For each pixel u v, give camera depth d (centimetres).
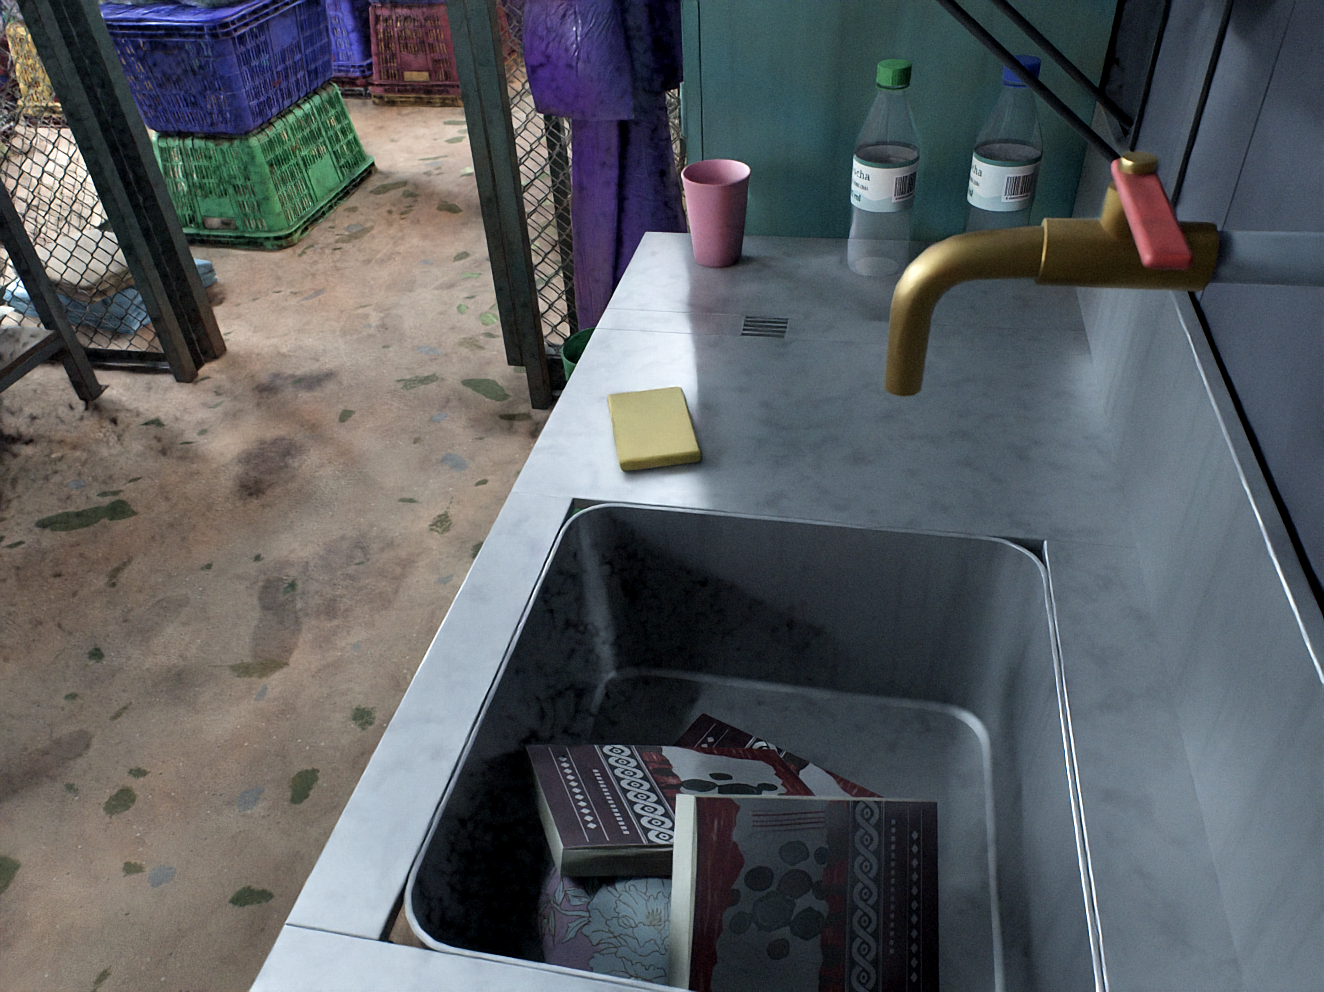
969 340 99.3
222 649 183.6
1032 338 98.9
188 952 138.9
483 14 187.2
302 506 215.6
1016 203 103.8
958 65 110.0
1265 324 58.6
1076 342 97.9
